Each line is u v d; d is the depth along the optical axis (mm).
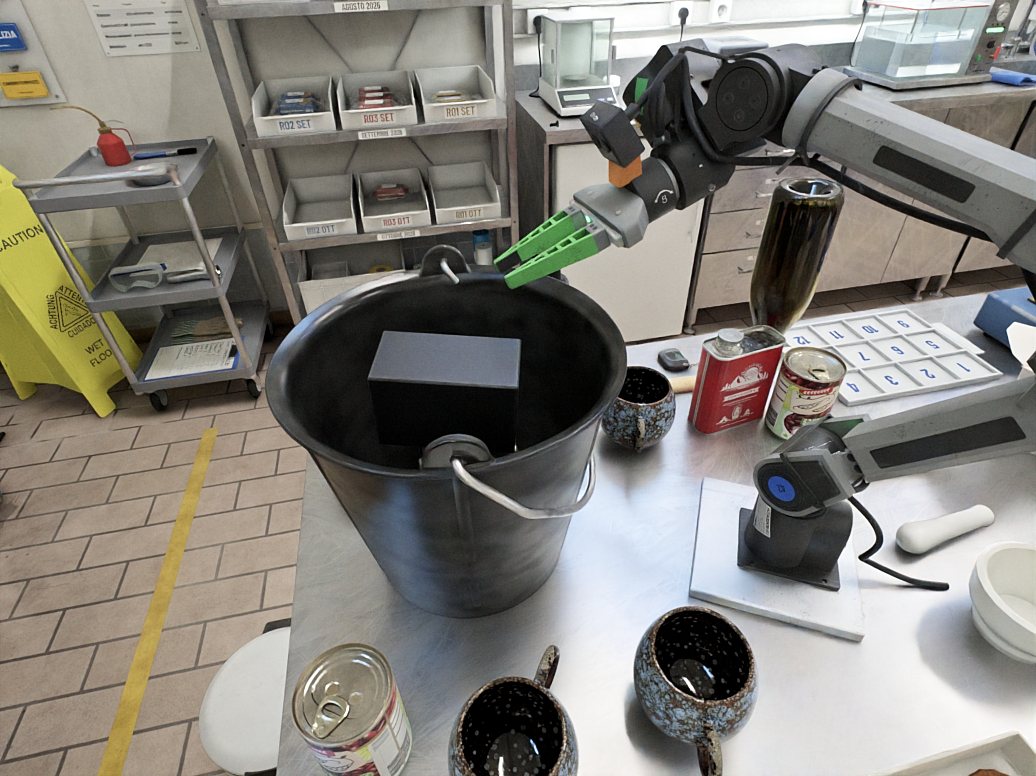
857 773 478
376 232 2095
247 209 2327
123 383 2339
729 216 2147
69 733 1312
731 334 728
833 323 996
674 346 964
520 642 573
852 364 898
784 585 598
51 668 1430
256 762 927
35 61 1898
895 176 379
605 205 501
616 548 656
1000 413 390
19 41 1842
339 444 586
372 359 624
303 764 493
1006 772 473
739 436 793
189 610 1544
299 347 532
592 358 559
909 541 625
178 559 1671
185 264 2085
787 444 553
